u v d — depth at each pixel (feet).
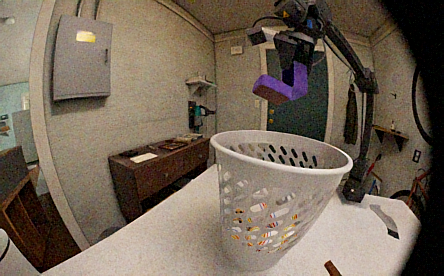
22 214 2.014
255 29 0.753
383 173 1.784
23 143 3.141
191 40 4.752
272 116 5.750
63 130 2.082
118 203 3.387
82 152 2.486
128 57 2.905
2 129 5.074
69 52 1.584
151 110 3.894
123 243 1.108
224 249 0.998
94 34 1.823
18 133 2.912
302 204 0.885
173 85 4.444
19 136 2.964
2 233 0.828
